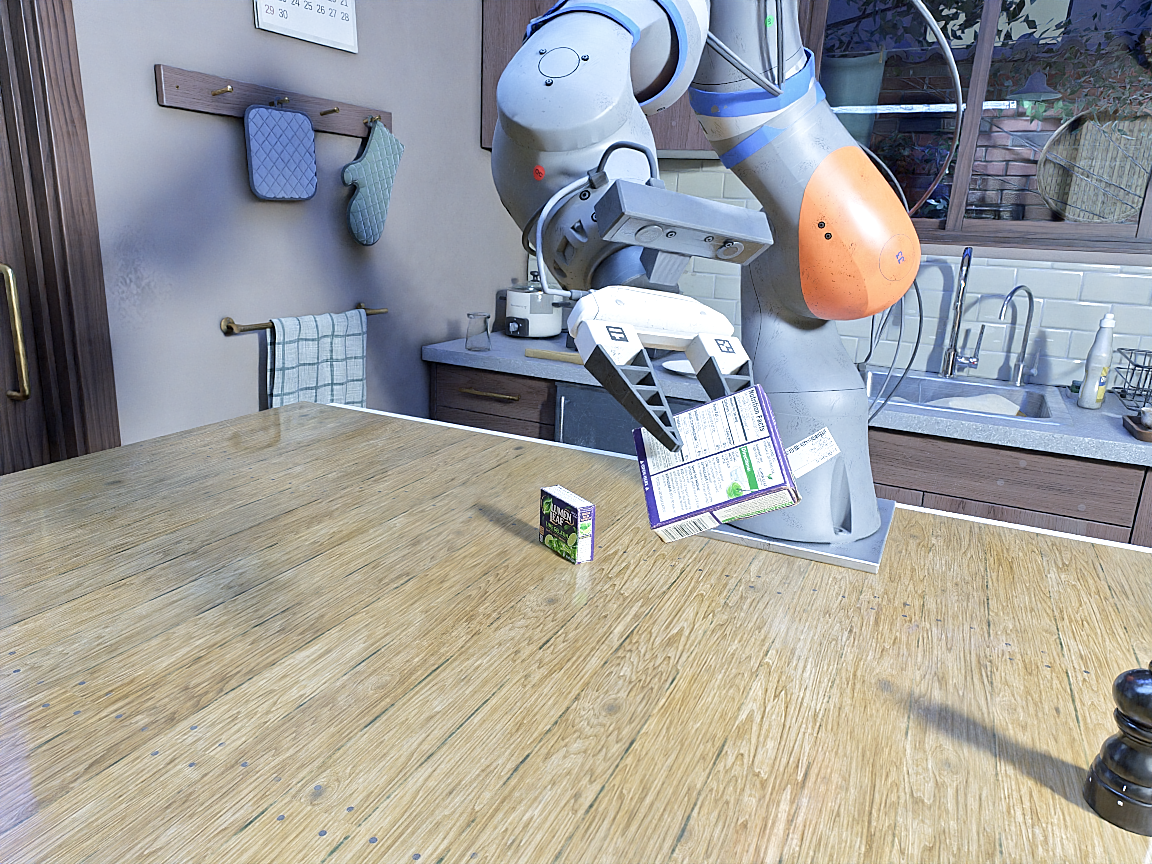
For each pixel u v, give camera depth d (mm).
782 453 474
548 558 985
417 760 618
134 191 1531
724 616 864
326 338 1930
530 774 609
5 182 1394
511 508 1143
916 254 965
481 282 2628
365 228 2010
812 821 577
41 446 1512
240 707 673
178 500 1114
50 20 1350
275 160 1743
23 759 604
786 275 1006
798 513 1036
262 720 657
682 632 826
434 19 2224
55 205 1409
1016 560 1053
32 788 576
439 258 2406
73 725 643
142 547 964
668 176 2580
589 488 1242
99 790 576
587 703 699
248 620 809
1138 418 1809
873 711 710
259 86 1716
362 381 2052
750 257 565
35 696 678
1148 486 1694
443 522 1081
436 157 2321
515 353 2346
